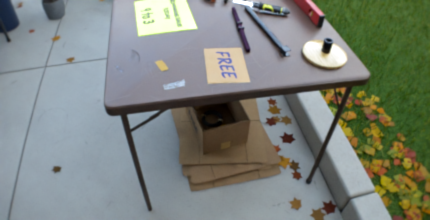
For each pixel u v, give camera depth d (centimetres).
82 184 147.7
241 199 146.3
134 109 89.0
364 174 142.1
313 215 141.0
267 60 103.8
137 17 120.5
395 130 181.0
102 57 218.0
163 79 95.4
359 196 136.6
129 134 101.0
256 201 145.8
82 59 216.1
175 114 178.9
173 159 160.7
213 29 115.8
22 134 167.1
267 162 158.4
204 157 157.9
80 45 228.0
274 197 147.5
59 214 135.8
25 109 180.6
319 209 143.2
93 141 166.4
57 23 250.4
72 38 234.5
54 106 183.3
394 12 289.4
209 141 153.6
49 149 161.0
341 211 145.9
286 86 95.8
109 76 95.7
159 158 160.8
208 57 103.5
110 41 108.9
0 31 238.9
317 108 171.4
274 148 164.9
